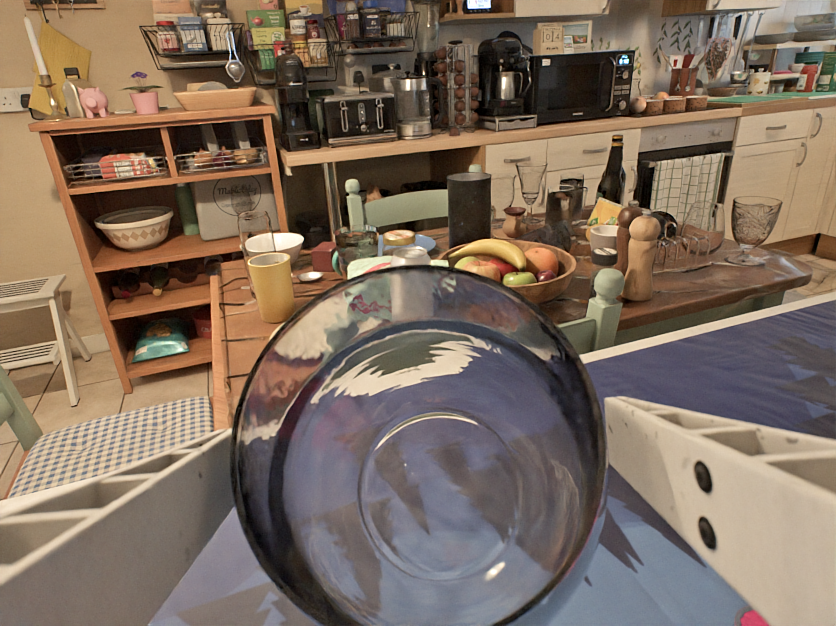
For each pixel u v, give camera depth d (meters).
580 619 0.367
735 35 2.914
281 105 2.056
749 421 0.551
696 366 0.652
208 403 1.243
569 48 2.369
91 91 1.824
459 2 2.262
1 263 2.285
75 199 1.973
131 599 0.066
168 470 0.080
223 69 2.300
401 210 1.577
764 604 0.060
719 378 0.625
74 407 2.124
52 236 2.313
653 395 0.601
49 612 0.052
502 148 2.213
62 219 2.302
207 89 2.002
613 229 1.176
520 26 2.669
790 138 2.751
